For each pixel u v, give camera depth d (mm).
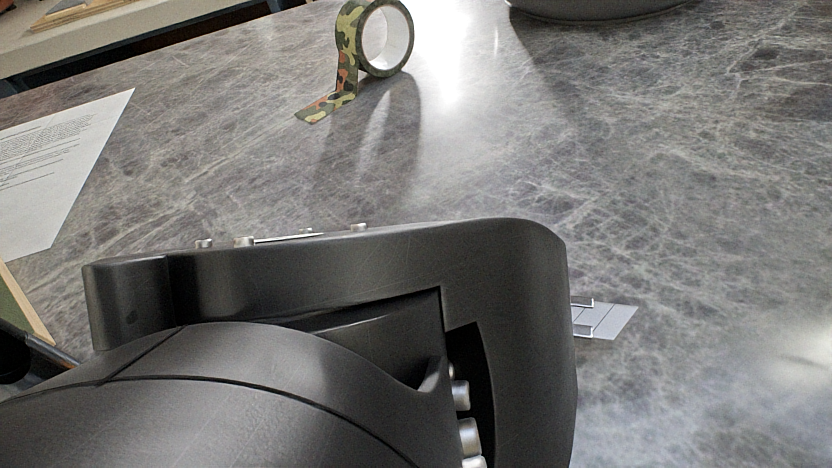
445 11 512
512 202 267
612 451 164
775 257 207
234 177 348
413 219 274
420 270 80
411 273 78
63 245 329
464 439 67
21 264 323
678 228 230
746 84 305
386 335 67
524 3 424
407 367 70
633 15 391
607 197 255
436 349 79
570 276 222
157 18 723
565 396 122
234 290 68
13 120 546
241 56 540
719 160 258
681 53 349
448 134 332
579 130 304
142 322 65
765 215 225
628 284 212
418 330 73
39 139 484
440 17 502
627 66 351
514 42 420
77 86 588
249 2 784
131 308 64
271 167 348
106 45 730
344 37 386
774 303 191
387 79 417
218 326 51
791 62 313
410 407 51
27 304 280
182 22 776
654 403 173
